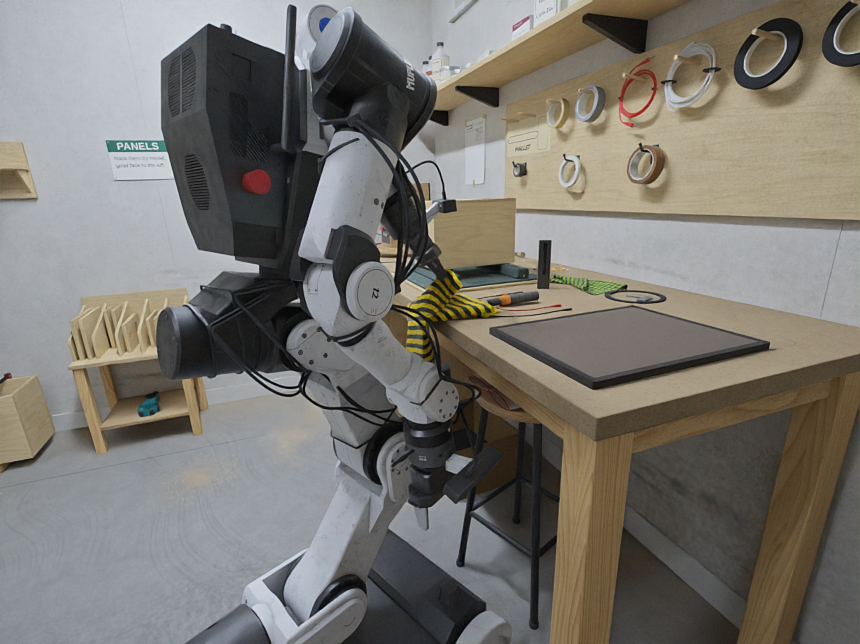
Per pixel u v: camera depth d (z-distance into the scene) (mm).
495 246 1388
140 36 2032
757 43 913
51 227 2106
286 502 1731
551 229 1707
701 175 1091
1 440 1961
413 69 582
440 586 1043
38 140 2005
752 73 953
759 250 1007
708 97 1049
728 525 1174
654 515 1413
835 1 807
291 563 1020
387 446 928
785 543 938
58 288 2181
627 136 1285
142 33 2032
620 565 1386
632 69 1214
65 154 2052
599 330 853
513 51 1417
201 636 831
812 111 862
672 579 1330
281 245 675
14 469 2017
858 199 815
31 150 2006
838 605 955
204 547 1521
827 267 891
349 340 601
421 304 1038
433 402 699
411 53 2455
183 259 2337
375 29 2361
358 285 542
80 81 2001
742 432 1103
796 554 920
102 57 2005
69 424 2348
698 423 713
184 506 1730
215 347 665
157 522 1648
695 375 667
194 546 1527
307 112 620
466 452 1648
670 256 1228
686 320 893
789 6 874
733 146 1010
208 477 1905
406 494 986
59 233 2123
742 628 1059
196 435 2251
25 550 1538
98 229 2173
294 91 625
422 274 1455
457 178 2416
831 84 829
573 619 731
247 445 2142
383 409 951
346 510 992
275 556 1471
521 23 1456
